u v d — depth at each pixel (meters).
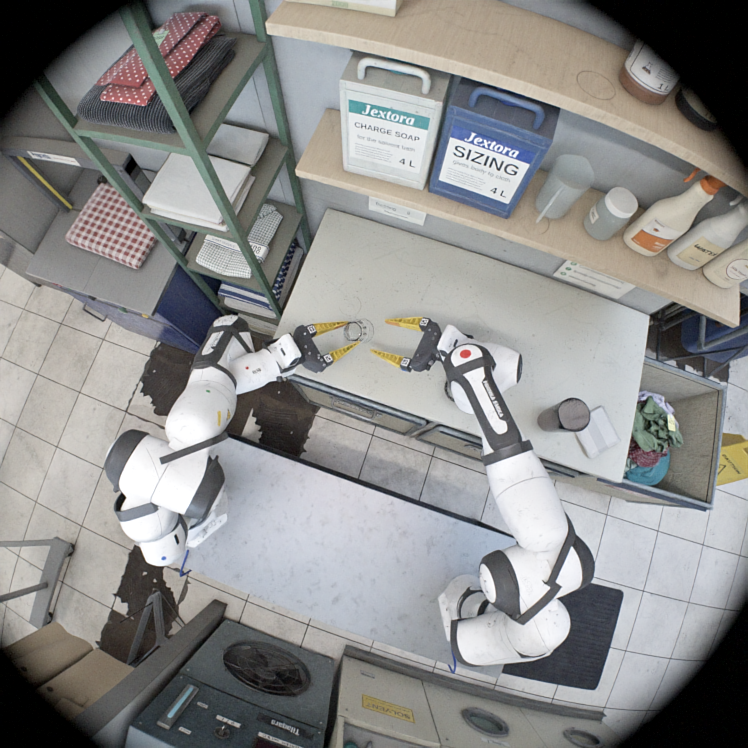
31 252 1.368
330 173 0.881
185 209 0.971
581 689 1.739
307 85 0.878
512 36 0.536
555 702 1.729
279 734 1.109
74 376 2.086
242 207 1.033
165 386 2.078
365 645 1.805
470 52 0.525
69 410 2.046
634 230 0.804
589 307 1.260
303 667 1.597
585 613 1.818
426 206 0.862
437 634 1.176
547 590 0.632
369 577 1.214
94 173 1.442
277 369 0.946
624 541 1.896
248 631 1.731
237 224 0.954
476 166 0.745
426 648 1.167
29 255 1.420
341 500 1.265
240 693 1.255
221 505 1.223
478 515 1.933
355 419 2.035
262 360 0.929
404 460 1.990
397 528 1.246
